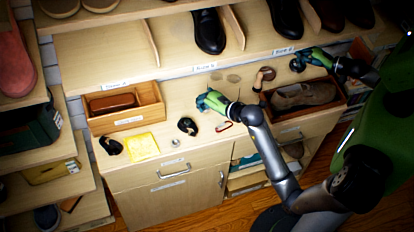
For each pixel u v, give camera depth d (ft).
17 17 3.604
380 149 3.093
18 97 3.185
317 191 3.530
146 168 4.789
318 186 3.570
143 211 5.942
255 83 5.201
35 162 4.038
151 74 3.536
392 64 2.694
